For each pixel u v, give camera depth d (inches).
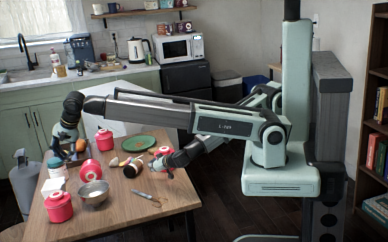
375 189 97.86
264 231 94.23
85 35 122.81
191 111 46.72
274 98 59.91
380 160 86.52
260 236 77.93
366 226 93.60
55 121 120.02
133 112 46.06
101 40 138.32
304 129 55.96
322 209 53.21
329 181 50.26
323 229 54.60
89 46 122.26
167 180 65.25
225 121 47.89
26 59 131.72
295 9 49.74
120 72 120.50
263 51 162.10
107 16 127.43
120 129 89.06
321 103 47.22
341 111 47.32
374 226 92.07
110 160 73.85
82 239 55.24
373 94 85.70
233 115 48.12
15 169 84.30
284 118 51.19
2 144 116.80
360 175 93.90
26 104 114.82
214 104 48.28
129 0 137.20
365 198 97.73
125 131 86.92
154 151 74.41
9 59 129.84
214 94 151.48
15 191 84.01
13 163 120.07
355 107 107.56
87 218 56.26
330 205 52.75
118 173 68.70
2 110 113.12
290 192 48.76
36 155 121.44
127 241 93.91
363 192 96.60
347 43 105.70
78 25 134.13
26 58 131.61
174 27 140.00
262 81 164.35
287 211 101.39
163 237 94.49
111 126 93.43
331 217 53.56
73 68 126.98
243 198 108.48
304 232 72.14
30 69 129.88
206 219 100.31
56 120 120.02
